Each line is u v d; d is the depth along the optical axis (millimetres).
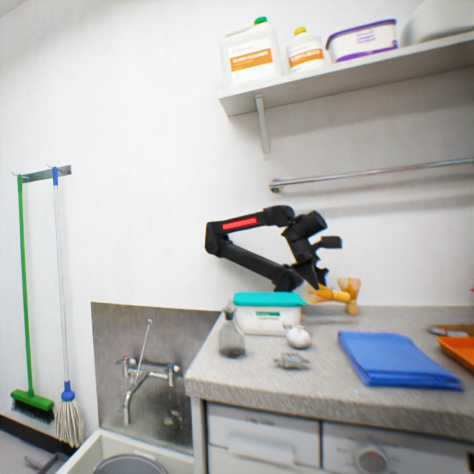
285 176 1024
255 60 935
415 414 386
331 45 846
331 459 486
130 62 1375
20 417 1668
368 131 893
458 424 358
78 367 1463
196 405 603
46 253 1602
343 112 933
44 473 1378
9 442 1632
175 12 1264
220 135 1150
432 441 412
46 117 1641
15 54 1803
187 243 1204
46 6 1682
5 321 1756
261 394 506
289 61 913
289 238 855
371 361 499
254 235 1072
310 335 707
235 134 1121
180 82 1244
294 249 832
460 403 375
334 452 485
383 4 868
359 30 787
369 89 893
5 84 1838
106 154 1426
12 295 1730
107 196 1414
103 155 1434
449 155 777
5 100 1831
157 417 1231
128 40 1385
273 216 888
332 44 838
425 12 672
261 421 556
